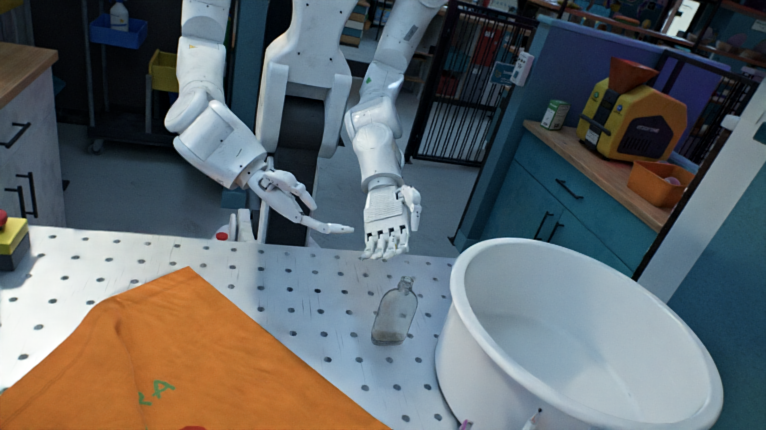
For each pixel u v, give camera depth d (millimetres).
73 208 2173
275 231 1267
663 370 753
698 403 631
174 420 582
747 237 1218
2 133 1254
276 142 1171
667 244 1435
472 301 875
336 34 1064
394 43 1135
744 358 1201
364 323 814
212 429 584
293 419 623
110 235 848
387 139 854
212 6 961
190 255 855
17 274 719
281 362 698
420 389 720
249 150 712
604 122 1960
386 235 809
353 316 822
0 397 554
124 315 698
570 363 847
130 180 2483
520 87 2241
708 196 1325
